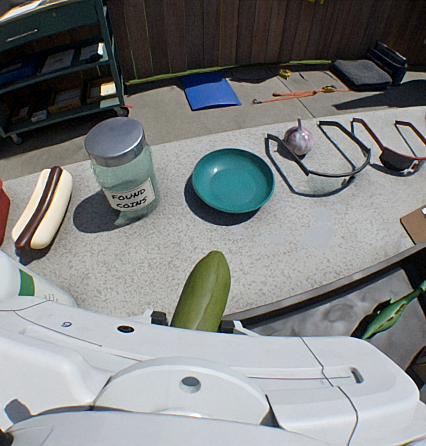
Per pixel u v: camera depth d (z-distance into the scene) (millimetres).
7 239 348
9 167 1479
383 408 51
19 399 54
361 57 2237
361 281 270
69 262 327
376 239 329
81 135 1627
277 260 322
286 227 351
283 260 321
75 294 299
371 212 358
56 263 325
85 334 96
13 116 1560
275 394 67
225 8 1658
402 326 243
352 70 1964
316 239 336
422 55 2307
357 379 75
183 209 376
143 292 302
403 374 68
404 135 474
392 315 221
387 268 269
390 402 53
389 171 409
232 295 297
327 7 1752
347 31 1965
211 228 356
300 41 1997
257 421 59
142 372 64
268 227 353
